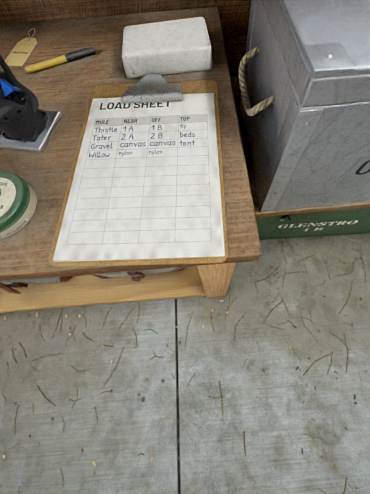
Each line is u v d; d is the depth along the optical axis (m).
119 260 0.358
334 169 0.471
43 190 0.419
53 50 0.595
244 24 0.705
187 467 0.814
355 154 0.433
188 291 0.963
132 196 0.403
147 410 0.883
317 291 1.039
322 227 1.036
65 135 0.472
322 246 1.123
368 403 0.871
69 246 0.369
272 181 0.487
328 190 0.548
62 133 0.475
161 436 0.850
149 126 0.470
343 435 0.836
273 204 0.583
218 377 0.918
